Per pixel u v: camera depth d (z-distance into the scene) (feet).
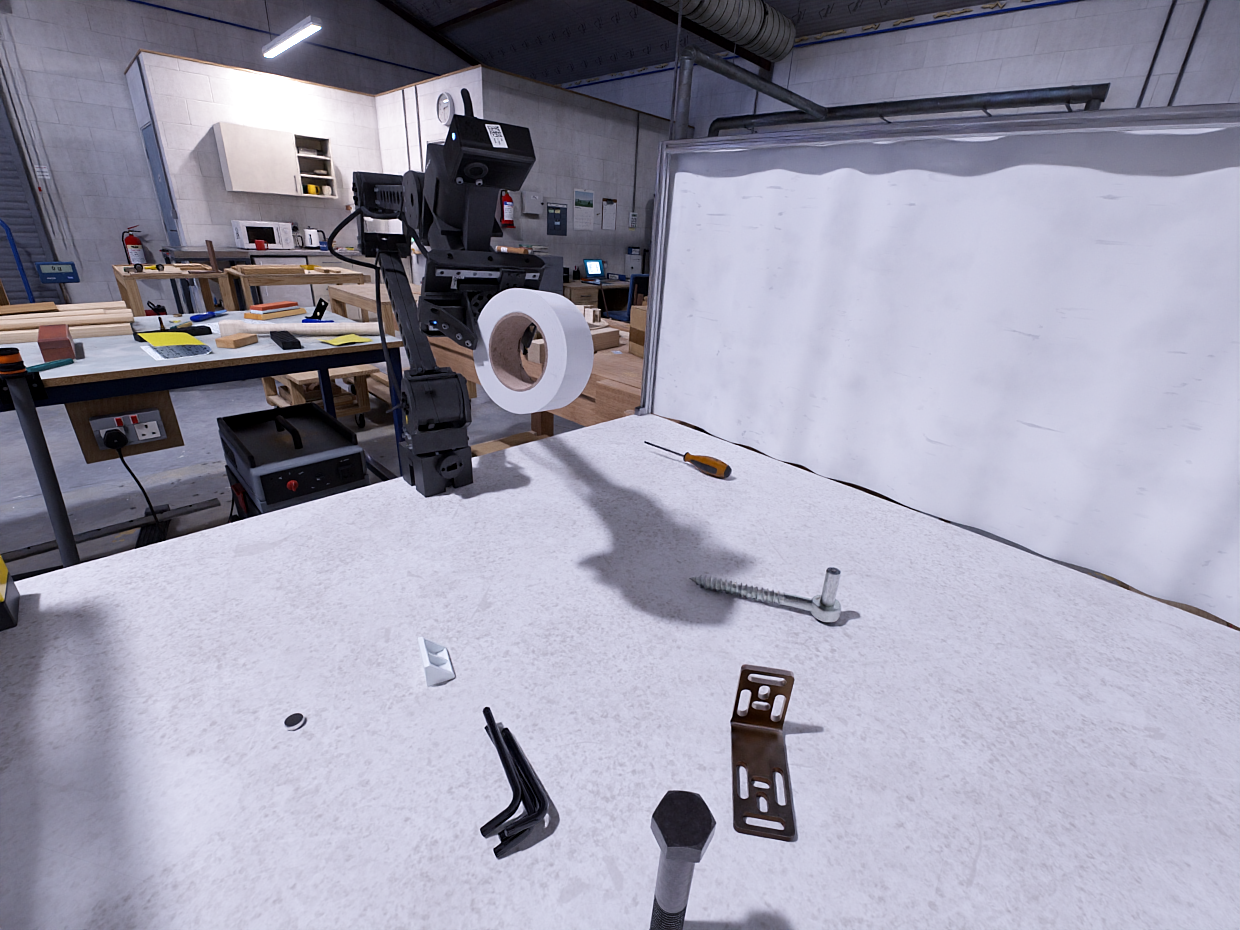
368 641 1.757
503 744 1.371
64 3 16.329
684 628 1.916
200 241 17.377
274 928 1.026
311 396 10.862
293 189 17.992
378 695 1.561
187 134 16.302
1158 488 2.204
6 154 16.406
